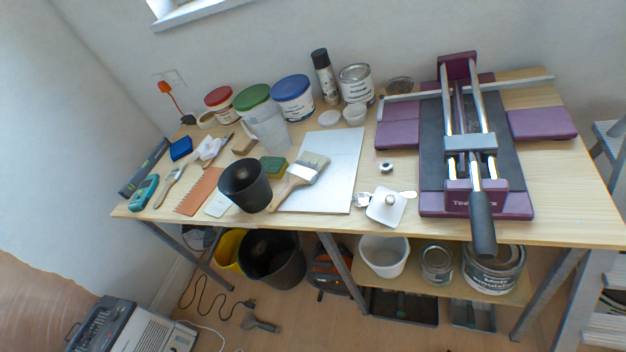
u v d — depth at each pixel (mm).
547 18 751
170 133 1556
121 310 1104
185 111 1389
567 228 512
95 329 1110
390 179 715
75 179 1180
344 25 895
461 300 1157
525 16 760
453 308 1155
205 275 1662
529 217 525
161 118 1478
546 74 784
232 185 803
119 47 1191
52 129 1112
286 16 920
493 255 420
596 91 855
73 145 1177
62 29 1151
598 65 803
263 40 1003
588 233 496
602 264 686
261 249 1518
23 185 1029
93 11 1090
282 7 901
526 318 851
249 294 1495
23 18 1041
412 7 811
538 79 718
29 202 1044
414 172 706
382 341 1161
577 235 500
